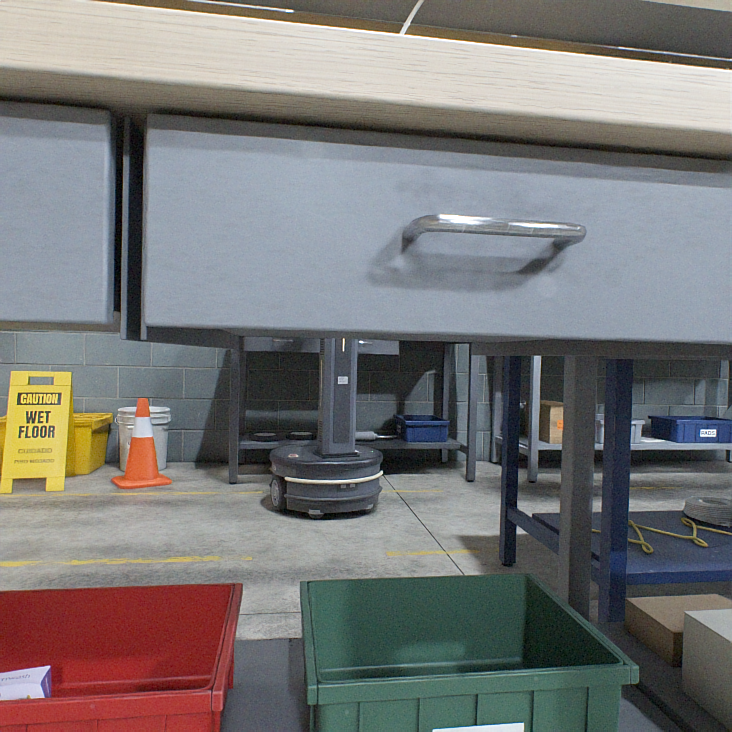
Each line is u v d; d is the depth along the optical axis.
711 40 1.069
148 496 2.805
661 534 1.650
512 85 0.334
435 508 2.710
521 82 0.334
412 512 2.630
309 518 2.494
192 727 0.617
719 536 1.644
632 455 4.166
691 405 4.232
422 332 0.361
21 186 0.324
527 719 0.674
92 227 0.330
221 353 3.720
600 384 4.115
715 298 0.390
